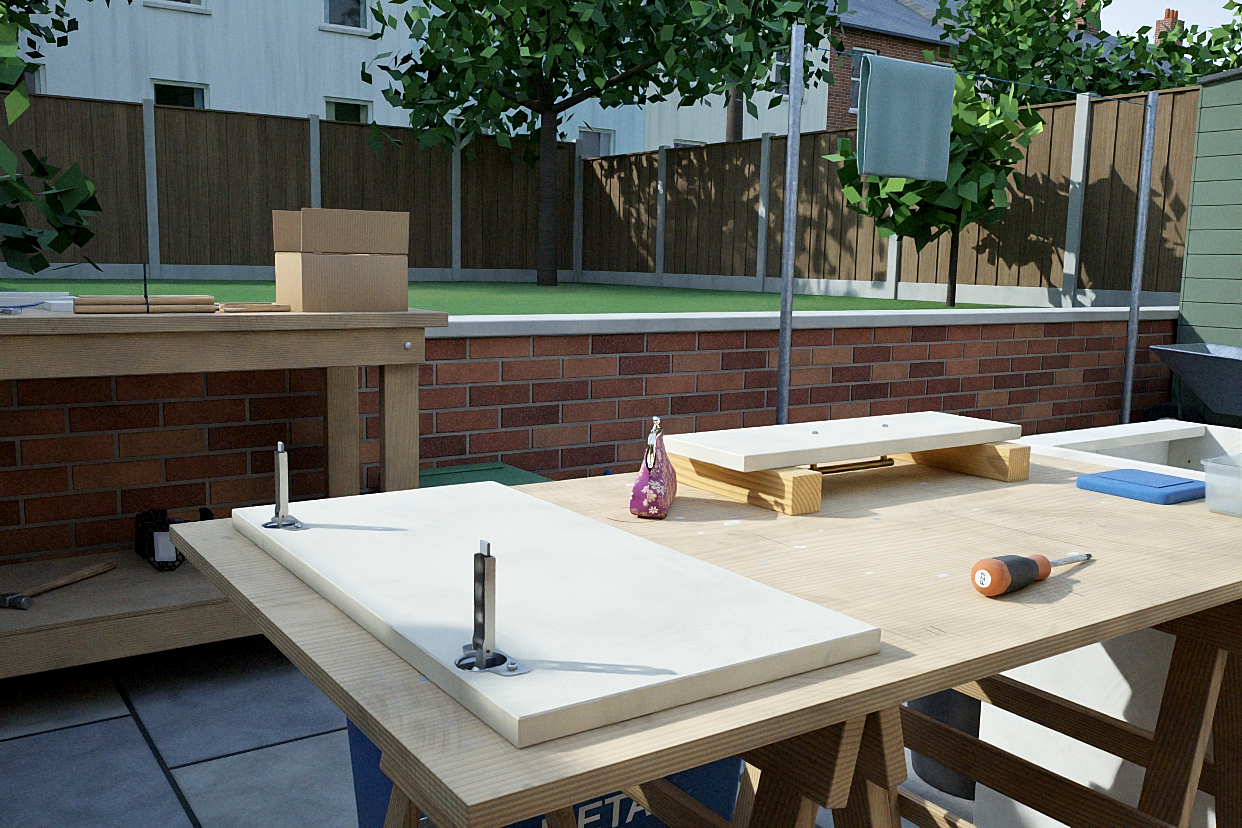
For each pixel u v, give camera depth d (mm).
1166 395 5673
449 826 1097
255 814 1950
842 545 1082
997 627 846
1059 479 1444
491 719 644
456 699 683
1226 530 1179
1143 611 900
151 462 2891
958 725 2029
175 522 2619
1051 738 1722
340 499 1154
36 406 2724
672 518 1181
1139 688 1594
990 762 1231
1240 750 1156
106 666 2630
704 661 709
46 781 2054
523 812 575
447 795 575
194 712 2375
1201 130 5434
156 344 2300
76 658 2291
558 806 587
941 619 862
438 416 3345
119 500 2863
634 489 1175
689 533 1117
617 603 824
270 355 2438
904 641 810
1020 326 4908
